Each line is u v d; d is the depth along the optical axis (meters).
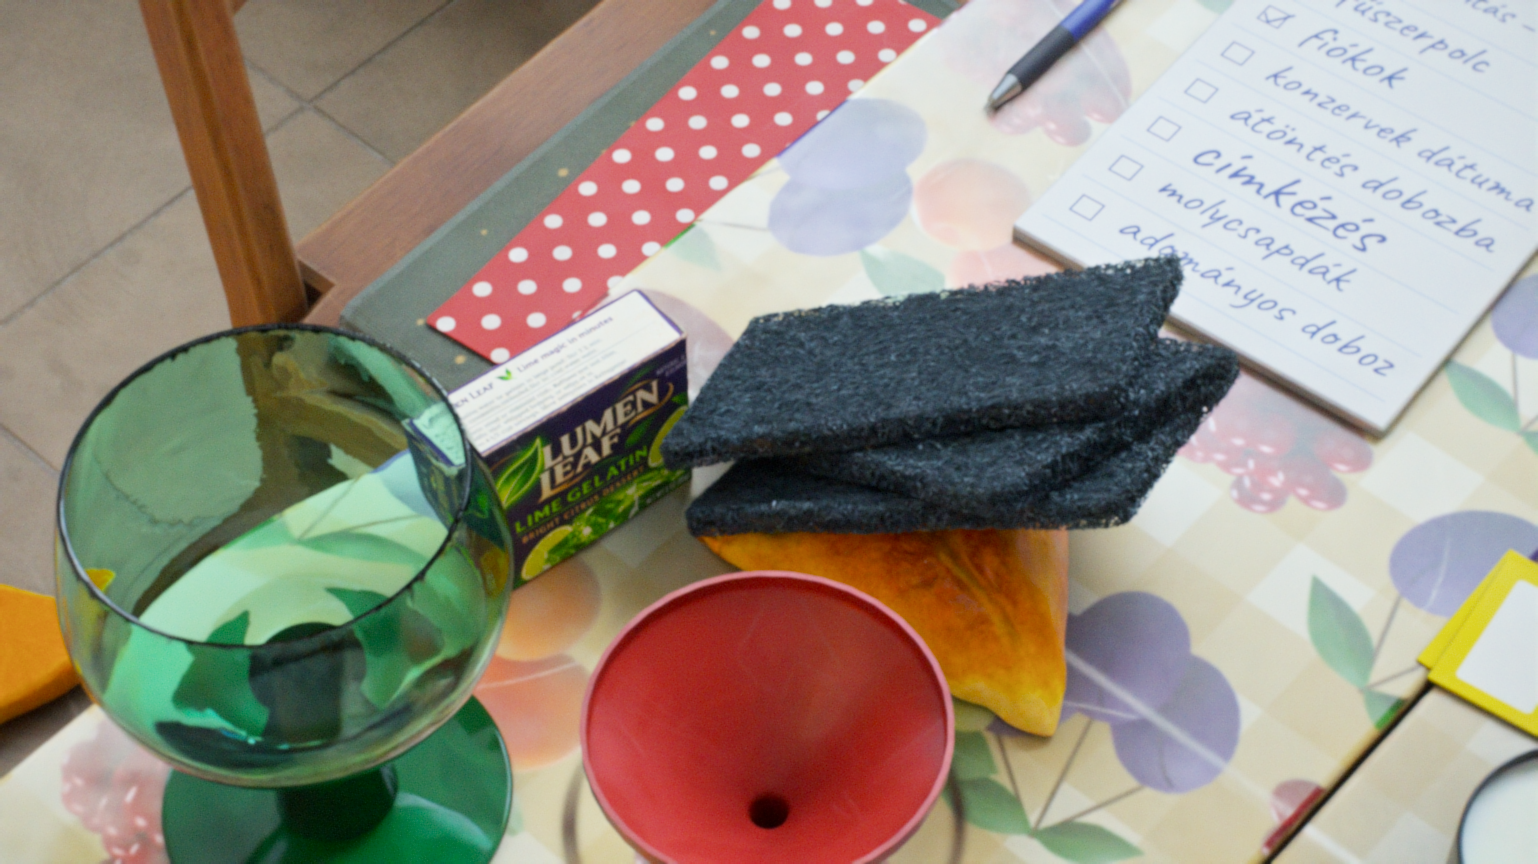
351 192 2.077
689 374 0.998
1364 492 0.964
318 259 1.421
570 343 0.912
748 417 0.916
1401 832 0.885
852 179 1.053
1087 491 0.849
